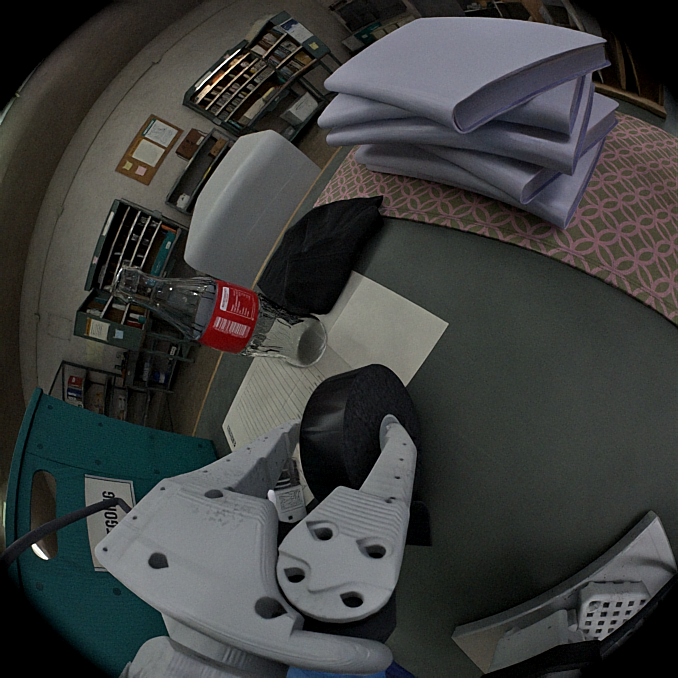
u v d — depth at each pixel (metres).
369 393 0.112
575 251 0.101
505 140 0.076
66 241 1.552
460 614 0.082
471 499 0.115
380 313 0.191
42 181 0.786
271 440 0.087
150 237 2.433
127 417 3.214
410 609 0.103
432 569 0.110
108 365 2.687
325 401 0.104
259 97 2.139
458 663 0.053
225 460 0.071
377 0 1.046
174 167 2.164
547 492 0.087
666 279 0.051
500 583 0.079
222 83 1.705
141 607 0.060
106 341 1.850
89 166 1.312
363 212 0.209
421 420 0.150
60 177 1.051
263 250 0.559
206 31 0.972
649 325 0.063
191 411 2.556
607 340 0.084
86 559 0.059
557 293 0.110
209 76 1.446
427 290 0.169
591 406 0.084
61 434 0.129
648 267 0.062
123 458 0.184
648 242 0.060
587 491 0.071
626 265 0.075
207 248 0.485
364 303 0.204
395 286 0.188
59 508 0.072
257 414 0.265
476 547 0.100
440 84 0.061
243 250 0.536
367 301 0.202
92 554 0.068
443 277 0.163
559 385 0.100
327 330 0.224
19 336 1.297
